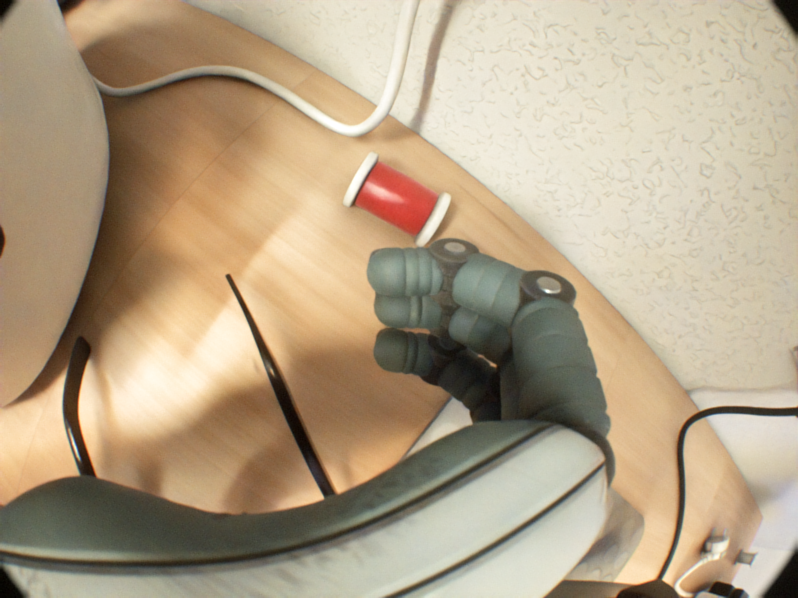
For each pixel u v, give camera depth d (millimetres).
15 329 82
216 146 173
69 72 83
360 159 192
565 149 156
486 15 118
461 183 205
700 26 62
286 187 179
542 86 134
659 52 84
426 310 93
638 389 216
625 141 129
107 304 145
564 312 64
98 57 159
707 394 220
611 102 118
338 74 201
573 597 135
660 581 119
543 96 138
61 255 104
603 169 150
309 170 184
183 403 148
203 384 153
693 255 146
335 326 173
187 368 152
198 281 160
